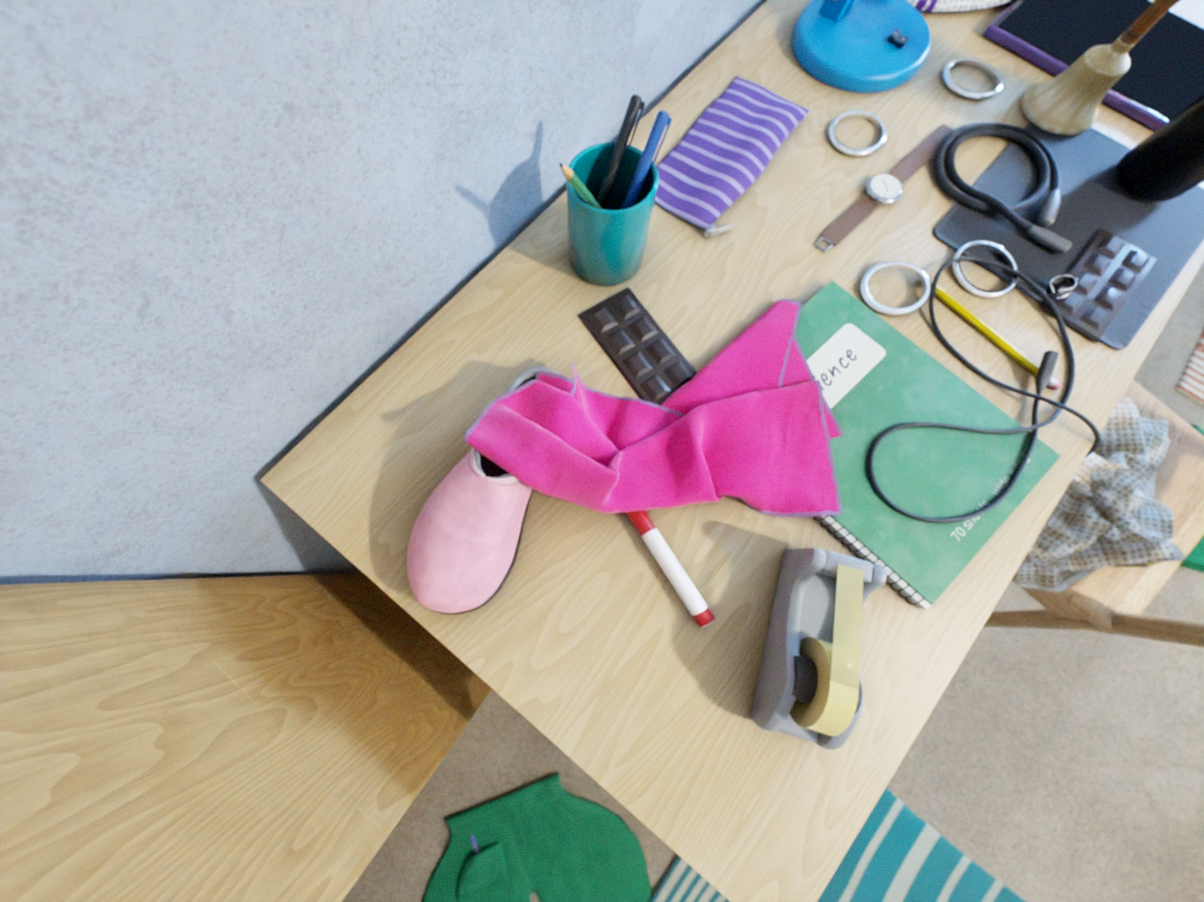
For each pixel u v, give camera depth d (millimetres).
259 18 219
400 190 346
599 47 411
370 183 322
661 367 436
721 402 405
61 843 200
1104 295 449
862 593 350
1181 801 996
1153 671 1061
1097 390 434
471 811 985
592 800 997
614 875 955
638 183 382
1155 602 1100
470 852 964
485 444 346
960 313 450
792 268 467
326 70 255
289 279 322
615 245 401
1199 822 986
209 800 261
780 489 394
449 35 297
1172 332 1281
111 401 282
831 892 950
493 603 385
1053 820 987
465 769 1012
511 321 452
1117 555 634
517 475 341
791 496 395
